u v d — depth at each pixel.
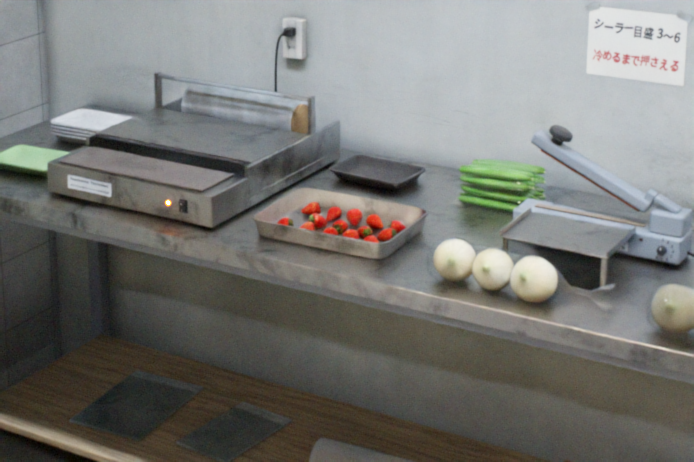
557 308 2.637
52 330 4.211
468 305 2.665
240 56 3.673
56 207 3.189
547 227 2.855
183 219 3.071
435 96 3.395
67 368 3.841
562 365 3.371
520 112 3.285
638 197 2.840
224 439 3.468
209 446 3.438
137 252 4.011
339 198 3.128
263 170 3.178
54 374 3.809
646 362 2.497
